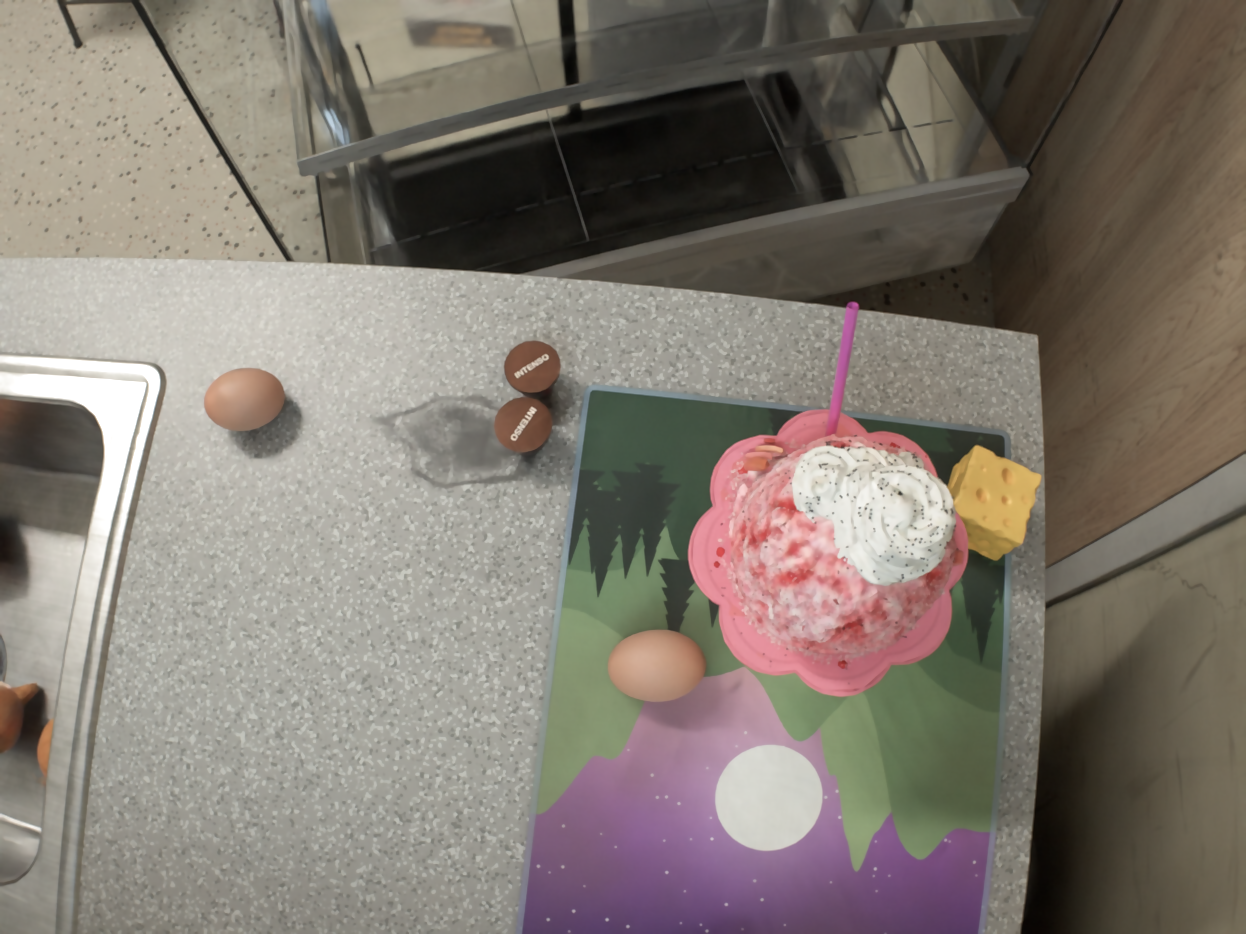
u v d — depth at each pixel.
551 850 0.544
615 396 0.632
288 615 0.592
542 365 0.612
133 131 1.830
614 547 0.601
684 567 0.597
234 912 0.532
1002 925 0.523
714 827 0.547
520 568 0.600
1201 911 0.720
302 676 0.580
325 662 0.583
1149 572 0.973
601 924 0.530
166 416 0.636
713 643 0.582
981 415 0.628
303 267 0.670
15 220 1.773
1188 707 0.838
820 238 1.276
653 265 1.229
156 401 0.636
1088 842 1.004
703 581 0.464
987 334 0.646
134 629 0.589
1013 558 0.597
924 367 0.639
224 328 0.656
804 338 0.646
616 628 0.586
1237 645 0.764
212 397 0.596
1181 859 0.784
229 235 1.732
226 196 1.762
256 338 0.653
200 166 1.789
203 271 0.672
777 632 0.457
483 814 0.554
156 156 1.804
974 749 0.557
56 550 0.781
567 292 0.659
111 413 0.635
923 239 1.381
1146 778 0.897
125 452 0.626
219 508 0.615
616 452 0.620
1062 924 1.017
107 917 0.527
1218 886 0.703
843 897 0.532
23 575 0.774
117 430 0.631
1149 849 0.854
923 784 0.552
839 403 0.440
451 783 0.560
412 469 0.620
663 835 0.546
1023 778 0.553
